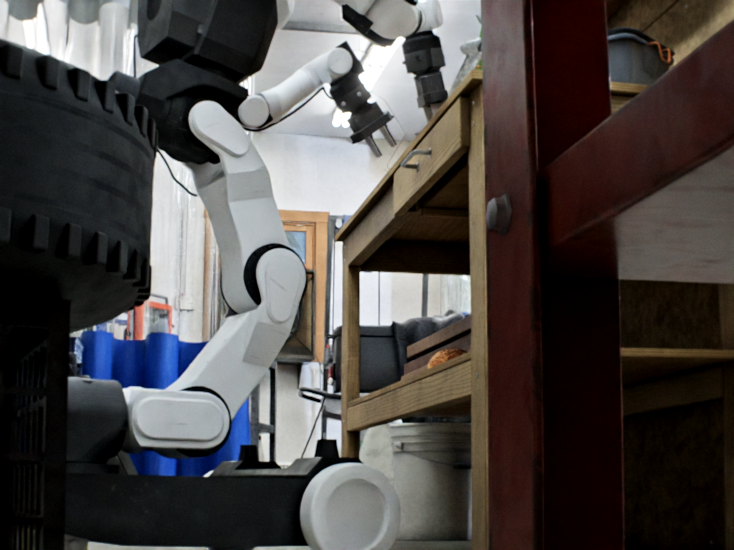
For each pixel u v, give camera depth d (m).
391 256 3.569
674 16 2.655
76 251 0.888
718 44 0.234
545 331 0.369
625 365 2.320
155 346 4.737
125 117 0.963
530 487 0.322
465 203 2.748
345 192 8.773
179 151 2.519
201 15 2.488
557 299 0.372
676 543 2.547
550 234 0.330
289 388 8.448
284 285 2.496
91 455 2.250
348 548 2.277
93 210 0.913
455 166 2.517
